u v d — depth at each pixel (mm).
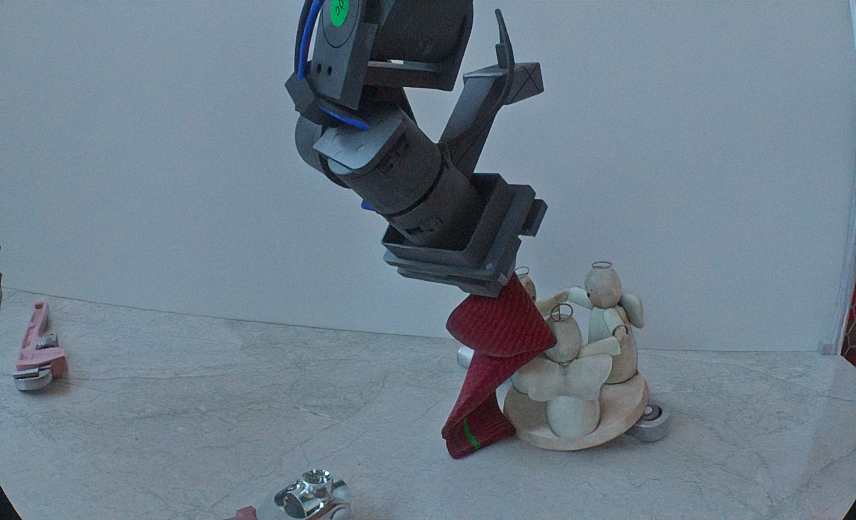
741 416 618
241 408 594
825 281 787
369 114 404
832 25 720
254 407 599
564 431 538
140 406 569
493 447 558
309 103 399
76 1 762
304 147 454
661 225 785
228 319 833
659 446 562
